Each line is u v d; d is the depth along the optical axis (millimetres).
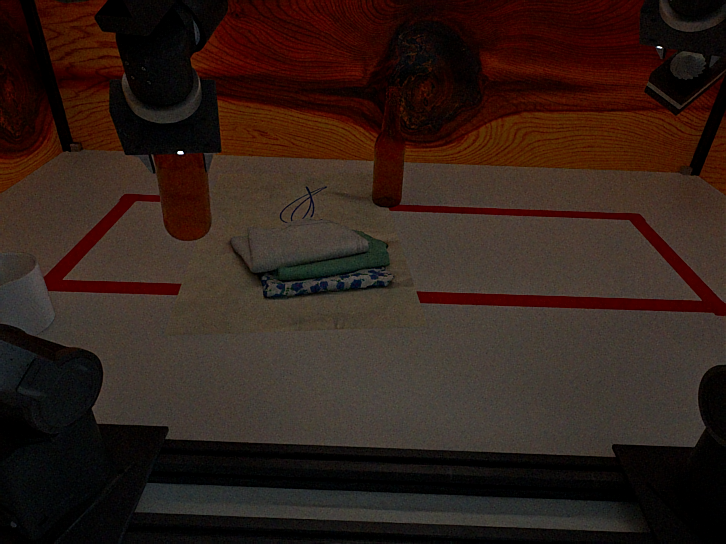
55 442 395
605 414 591
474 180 1171
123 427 508
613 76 1141
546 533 436
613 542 432
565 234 962
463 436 558
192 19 442
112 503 440
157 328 695
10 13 1042
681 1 487
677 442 560
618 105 1173
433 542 432
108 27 404
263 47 1125
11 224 927
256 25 1102
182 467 483
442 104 1181
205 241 897
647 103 1170
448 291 791
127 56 416
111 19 395
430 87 1162
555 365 658
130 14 389
